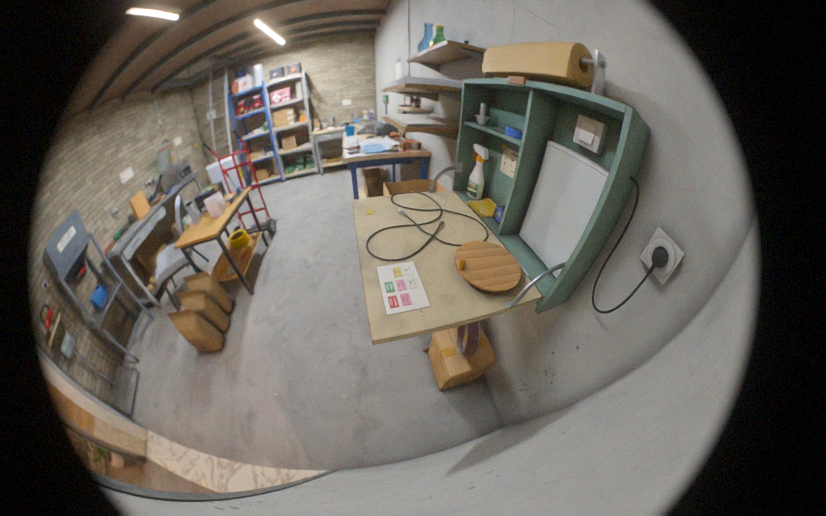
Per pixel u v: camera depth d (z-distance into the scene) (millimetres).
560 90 253
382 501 228
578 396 429
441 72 906
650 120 128
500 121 624
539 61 250
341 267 1775
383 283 515
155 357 966
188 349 1111
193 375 973
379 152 1334
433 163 1391
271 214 2515
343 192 2845
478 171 766
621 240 306
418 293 492
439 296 486
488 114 672
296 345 1258
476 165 765
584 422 219
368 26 1874
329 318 1417
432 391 1060
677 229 143
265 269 1768
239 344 1219
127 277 1118
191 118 2055
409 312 457
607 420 152
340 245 1987
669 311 170
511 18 309
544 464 163
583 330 445
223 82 1980
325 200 2690
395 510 178
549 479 114
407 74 1412
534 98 348
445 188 1161
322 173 3389
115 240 897
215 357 1115
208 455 604
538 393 632
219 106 2267
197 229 1144
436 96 1042
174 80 1147
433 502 185
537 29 261
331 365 1174
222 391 950
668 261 163
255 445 754
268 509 146
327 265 1794
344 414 965
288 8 888
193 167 2455
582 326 450
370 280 525
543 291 483
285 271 1748
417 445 843
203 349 1084
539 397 623
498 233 659
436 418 946
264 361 1154
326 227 2216
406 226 690
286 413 933
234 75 1984
